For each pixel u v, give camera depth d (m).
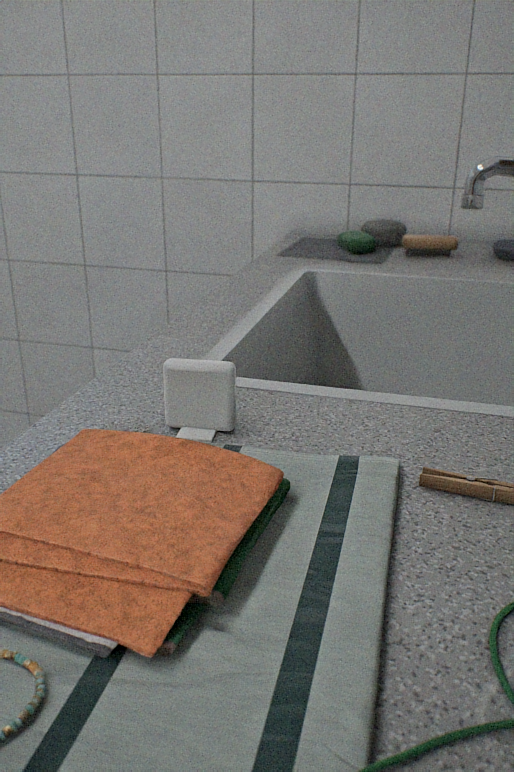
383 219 1.334
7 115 1.545
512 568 0.422
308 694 0.324
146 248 1.573
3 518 0.418
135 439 0.503
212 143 1.448
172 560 0.380
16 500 0.436
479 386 1.132
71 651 0.353
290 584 0.400
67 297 1.673
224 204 1.488
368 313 1.143
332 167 1.402
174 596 0.365
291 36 1.335
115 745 0.302
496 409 0.633
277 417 0.620
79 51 1.452
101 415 0.622
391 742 0.308
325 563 0.416
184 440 0.496
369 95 1.336
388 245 1.314
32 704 0.316
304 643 0.355
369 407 0.641
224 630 0.367
